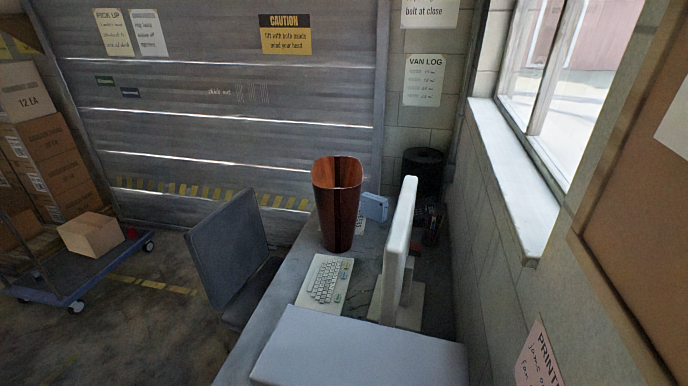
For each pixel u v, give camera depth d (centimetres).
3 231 228.0
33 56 233.5
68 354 179.0
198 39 193.6
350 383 55.3
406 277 104.4
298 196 231.1
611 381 29.4
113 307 206.6
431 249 140.2
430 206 157.6
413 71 177.4
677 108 23.9
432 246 141.0
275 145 216.3
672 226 23.2
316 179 143.0
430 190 182.3
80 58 220.8
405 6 163.2
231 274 147.5
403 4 163.0
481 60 123.7
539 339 44.6
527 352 48.0
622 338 26.2
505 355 57.5
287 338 62.9
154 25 195.6
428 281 124.0
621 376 28.2
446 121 186.7
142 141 241.3
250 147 221.0
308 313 67.9
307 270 129.9
